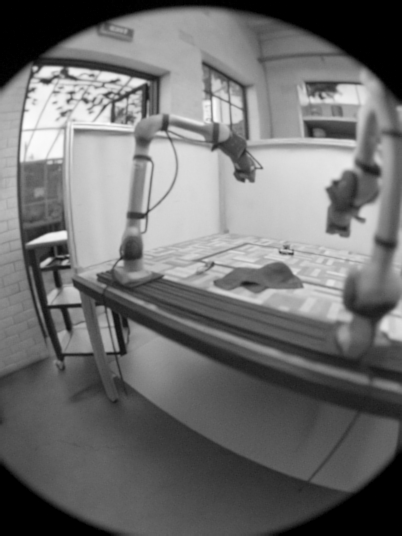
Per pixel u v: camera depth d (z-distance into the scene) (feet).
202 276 2.799
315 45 7.315
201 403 3.026
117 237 3.647
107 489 2.117
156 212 4.167
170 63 5.629
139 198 2.210
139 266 2.385
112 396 3.797
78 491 1.955
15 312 4.206
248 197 5.099
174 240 4.628
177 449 2.964
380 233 0.929
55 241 3.675
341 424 2.277
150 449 2.940
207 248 4.166
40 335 4.762
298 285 2.419
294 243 4.535
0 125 2.894
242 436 2.429
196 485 2.324
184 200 4.625
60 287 4.921
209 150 4.894
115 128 2.994
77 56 3.711
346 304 1.107
